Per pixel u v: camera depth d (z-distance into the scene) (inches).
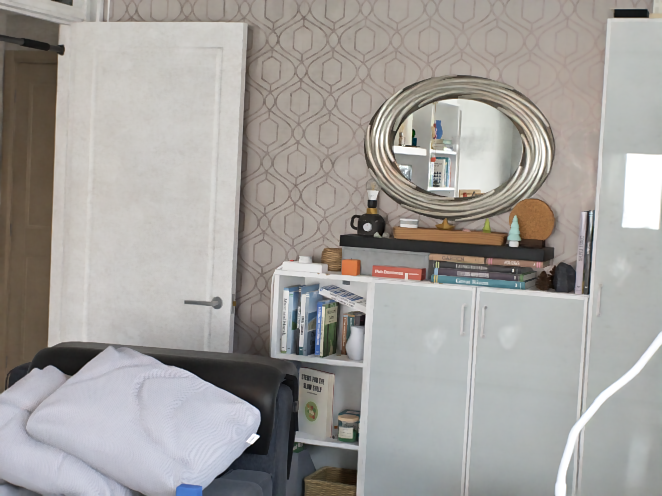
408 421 172.39
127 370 126.30
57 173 198.34
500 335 167.01
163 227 189.63
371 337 173.79
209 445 119.79
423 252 174.11
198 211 187.28
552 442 165.01
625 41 159.23
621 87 159.67
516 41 176.46
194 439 119.49
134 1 199.09
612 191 160.67
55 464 121.07
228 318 186.15
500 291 166.67
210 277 187.29
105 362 128.11
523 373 166.07
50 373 133.04
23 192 278.87
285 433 138.02
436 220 182.00
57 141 198.08
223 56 184.56
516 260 168.64
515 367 166.44
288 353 180.59
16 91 278.38
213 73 185.34
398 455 173.16
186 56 186.89
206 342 188.00
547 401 165.03
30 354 280.58
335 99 187.04
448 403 170.13
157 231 190.04
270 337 183.13
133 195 191.33
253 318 193.70
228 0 192.92
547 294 164.33
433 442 171.17
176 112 187.93
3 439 124.04
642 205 159.34
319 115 188.12
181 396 124.09
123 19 199.98
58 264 198.47
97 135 193.25
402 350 172.26
